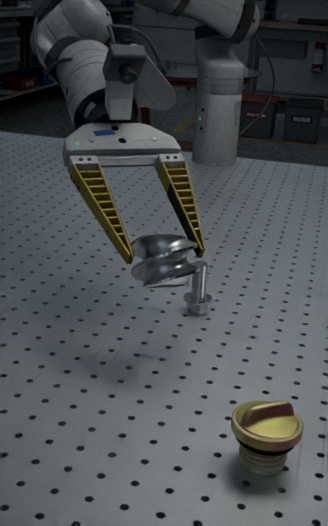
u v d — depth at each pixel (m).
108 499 0.466
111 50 0.659
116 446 0.520
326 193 1.229
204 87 1.332
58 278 0.812
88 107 0.720
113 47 0.660
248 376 0.626
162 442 0.528
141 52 0.669
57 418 0.550
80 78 0.734
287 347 0.682
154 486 0.481
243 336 0.699
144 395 0.588
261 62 8.147
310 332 0.715
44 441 0.522
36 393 0.582
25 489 0.471
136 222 1.021
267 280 0.839
